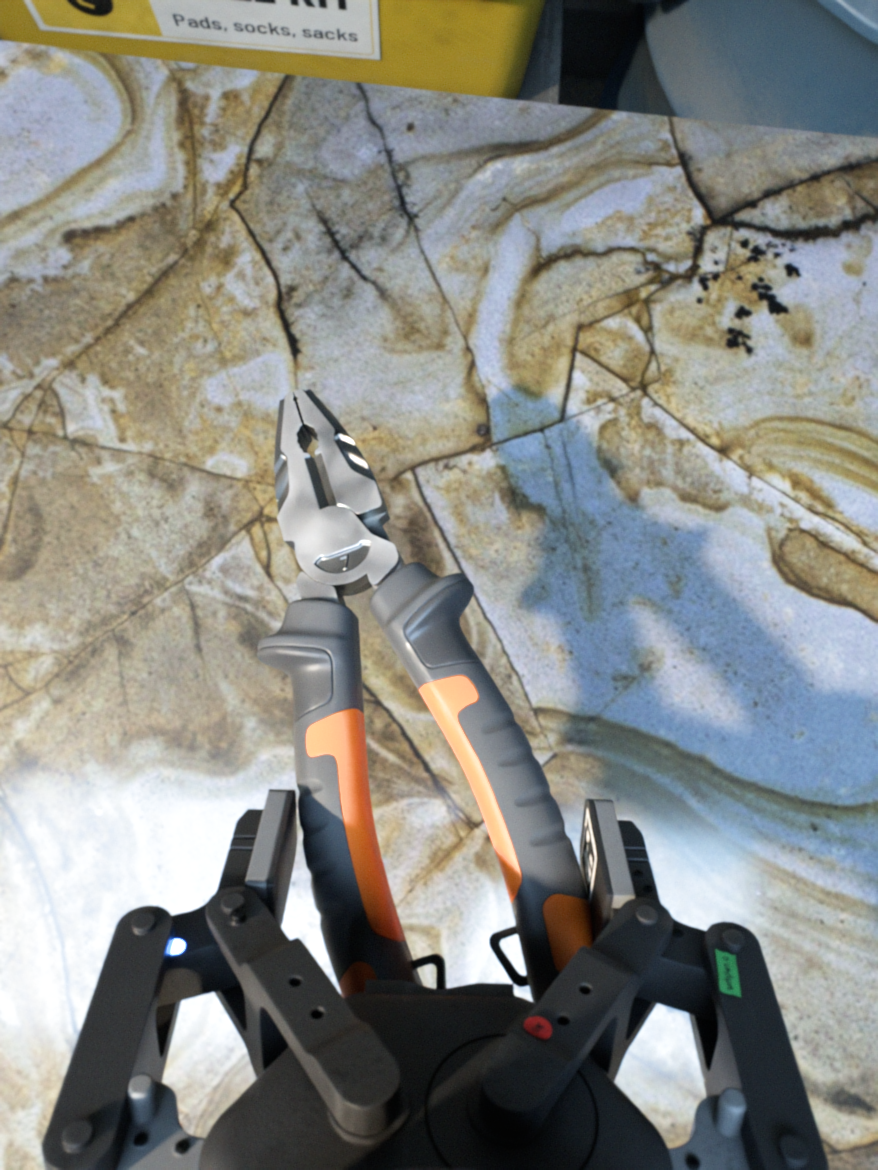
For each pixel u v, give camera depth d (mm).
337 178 401
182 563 376
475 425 389
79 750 365
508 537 384
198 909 224
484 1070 177
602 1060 209
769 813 374
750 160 410
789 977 366
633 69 822
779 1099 183
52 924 356
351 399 388
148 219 394
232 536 379
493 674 376
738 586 385
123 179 396
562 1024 193
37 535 375
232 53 714
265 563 378
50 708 366
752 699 380
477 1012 198
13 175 394
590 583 383
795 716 379
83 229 392
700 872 370
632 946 214
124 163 397
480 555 382
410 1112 179
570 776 372
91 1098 177
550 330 396
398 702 373
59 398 383
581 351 395
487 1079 176
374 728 371
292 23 676
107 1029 190
